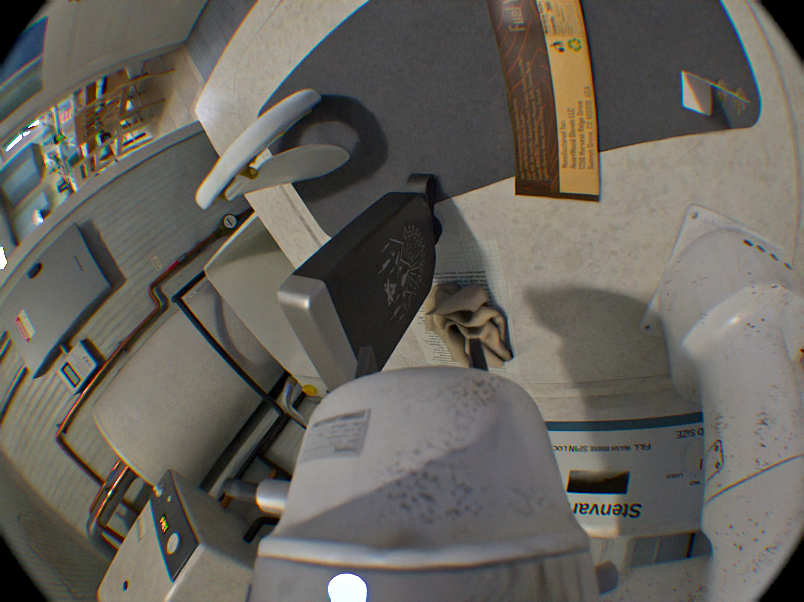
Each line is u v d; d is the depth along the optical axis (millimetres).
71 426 588
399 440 59
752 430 54
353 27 156
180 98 1424
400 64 168
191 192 1217
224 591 265
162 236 1094
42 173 1669
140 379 651
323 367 159
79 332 720
